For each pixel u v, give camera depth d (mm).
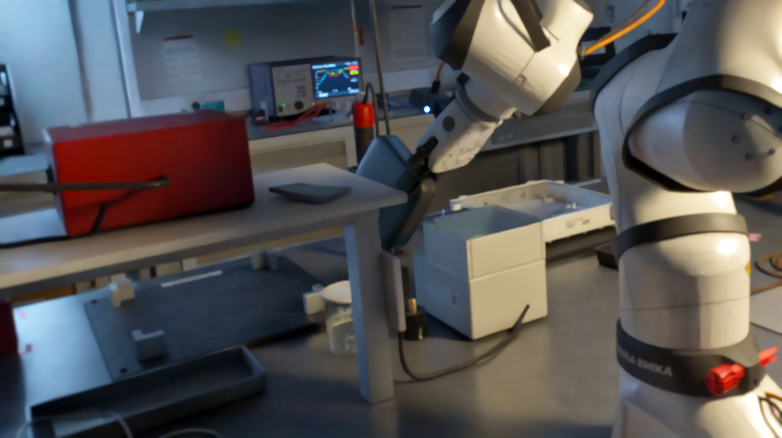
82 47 3242
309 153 3050
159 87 3381
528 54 856
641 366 658
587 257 1306
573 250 1315
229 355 983
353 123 1334
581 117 3725
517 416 823
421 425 818
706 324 632
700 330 633
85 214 670
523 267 1031
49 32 3146
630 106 621
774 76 534
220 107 3337
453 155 1039
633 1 4743
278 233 776
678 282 628
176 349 1024
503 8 853
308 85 3317
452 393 881
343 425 829
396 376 931
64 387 964
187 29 3407
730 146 528
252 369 951
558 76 864
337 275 1305
